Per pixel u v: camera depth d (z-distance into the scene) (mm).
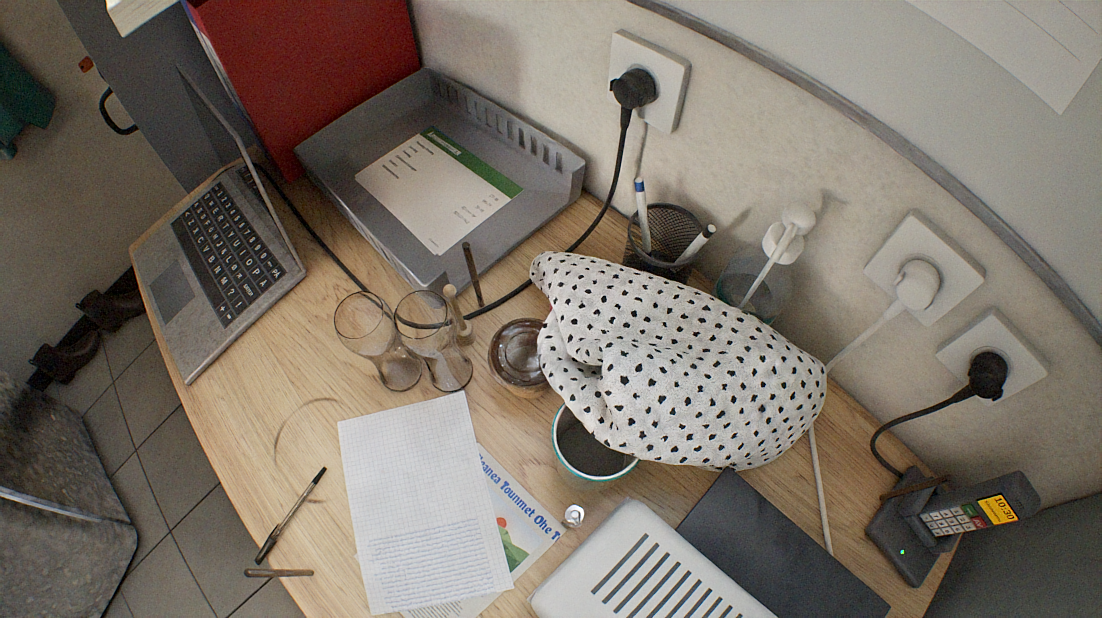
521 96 594
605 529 358
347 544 416
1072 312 207
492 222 598
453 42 611
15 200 837
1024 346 260
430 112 711
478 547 418
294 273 556
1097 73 121
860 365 451
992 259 261
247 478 442
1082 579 195
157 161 1248
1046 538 276
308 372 505
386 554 411
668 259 569
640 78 398
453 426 476
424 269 565
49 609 635
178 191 1388
